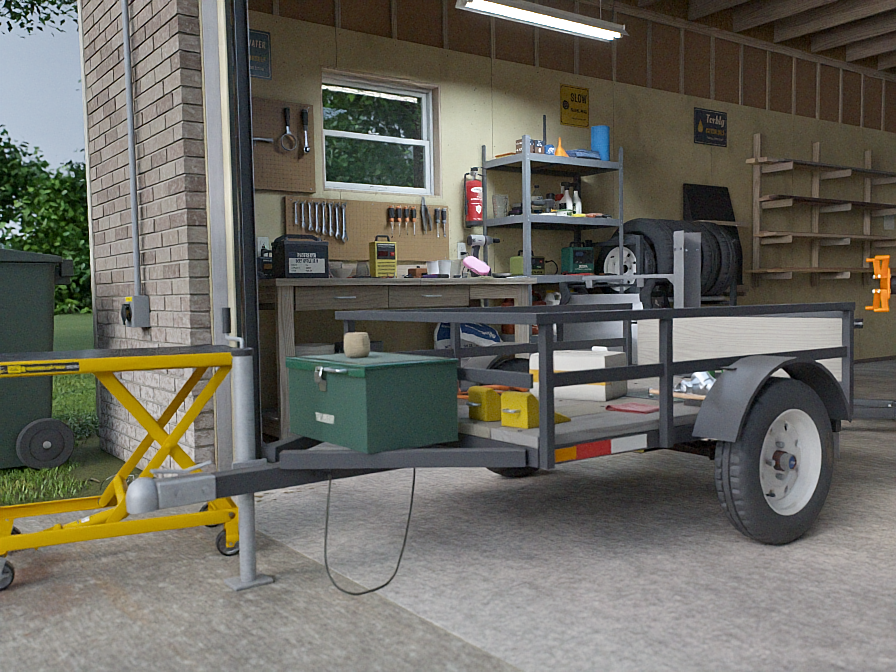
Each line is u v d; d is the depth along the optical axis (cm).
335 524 296.8
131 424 408.6
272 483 231.2
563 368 302.3
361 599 223.1
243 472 226.3
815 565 245.3
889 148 908.6
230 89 338.8
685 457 405.2
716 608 213.1
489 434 241.0
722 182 744.5
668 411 250.0
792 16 765.0
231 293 341.9
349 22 523.9
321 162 513.5
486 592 226.6
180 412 349.5
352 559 257.0
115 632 205.3
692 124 717.8
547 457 221.9
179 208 338.5
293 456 228.5
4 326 390.5
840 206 808.4
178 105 335.4
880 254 905.9
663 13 700.2
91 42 432.4
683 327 371.8
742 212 762.9
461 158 575.7
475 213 567.5
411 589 229.9
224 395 343.1
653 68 689.3
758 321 341.8
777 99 790.8
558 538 275.0
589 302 522.7
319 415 246.1
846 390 309.3
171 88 338.9
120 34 390.0
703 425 253.5
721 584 230.3
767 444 262.8
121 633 204.6
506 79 596.7
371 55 531.7
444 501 326.7
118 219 409.3
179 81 331.1
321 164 513.5
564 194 633.4
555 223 594.9
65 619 214.6
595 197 652.8
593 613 210.7
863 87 873.9
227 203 340.0
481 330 546.4
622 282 606.7
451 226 572.6
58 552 271.6
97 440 487.1
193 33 332.7
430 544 270.8
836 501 318.1
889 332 922.4
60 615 217.4
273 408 489.3
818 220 823.4
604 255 637.0
